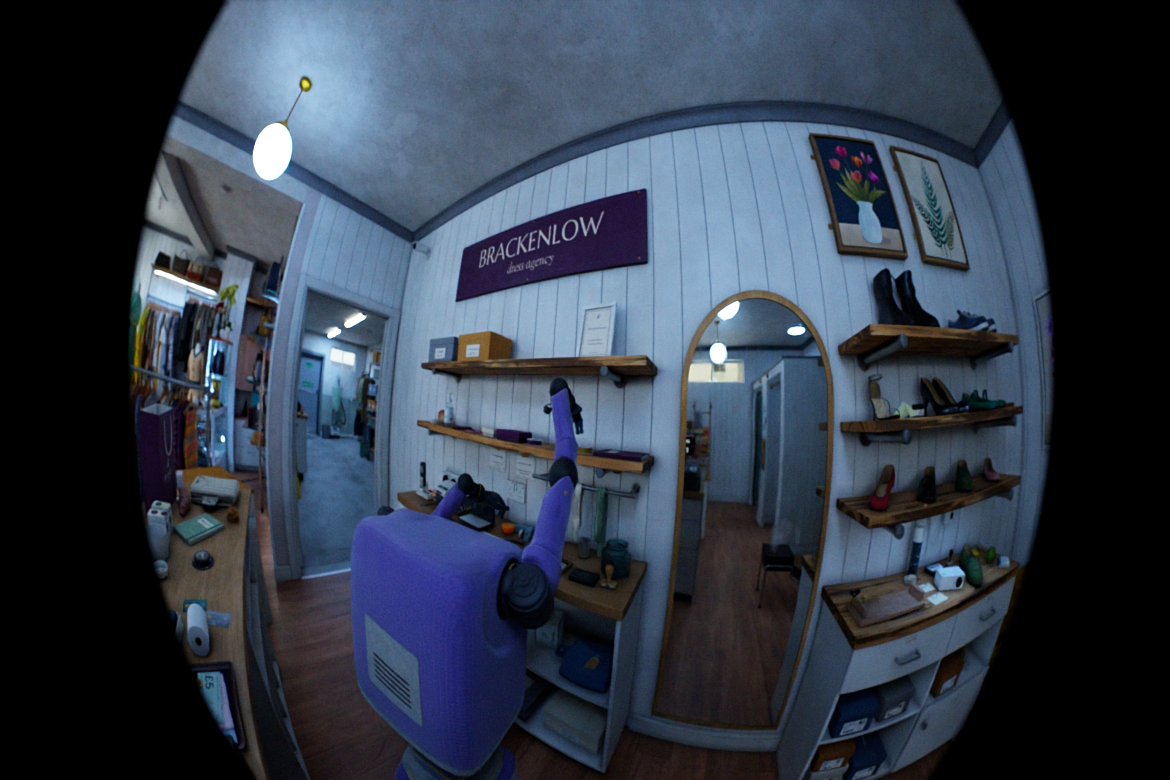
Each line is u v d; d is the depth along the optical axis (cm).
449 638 35.3
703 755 75.6
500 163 170.5
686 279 120.1
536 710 100.0
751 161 110.1
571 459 80.8
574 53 100.6
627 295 132.3
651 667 102.4
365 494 335.4
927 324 49.0
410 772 30.7
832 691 43.8
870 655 37.3
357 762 36.8
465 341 149.9
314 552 154.7
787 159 101.3
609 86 117.2
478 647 38.3
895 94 52.0
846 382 83.0
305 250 137.4
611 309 126.0
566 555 115.0
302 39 42.2
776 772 51.1
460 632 36.3
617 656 77.8
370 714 64.0
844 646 47.5
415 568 40.1
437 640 34.9
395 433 218.9
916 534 50.6
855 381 81.0
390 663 34.0
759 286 104.9
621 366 106.3
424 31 76.3
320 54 56.8
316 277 150.6
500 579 50.1
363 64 77.2
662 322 123.0
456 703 31.8
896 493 62.5
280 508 111.6
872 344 66.5
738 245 110.6
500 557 53.0
